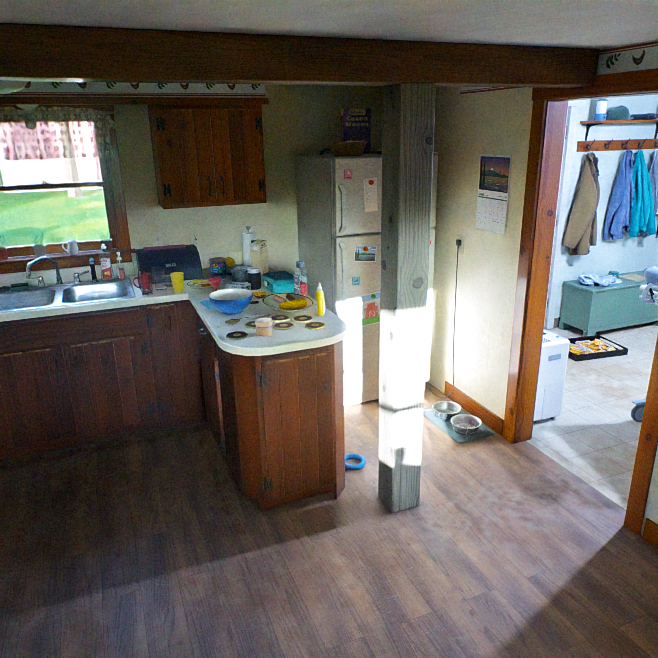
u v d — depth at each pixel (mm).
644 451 2580
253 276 3412
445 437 3562
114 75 1855
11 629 2232
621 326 5262
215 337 2701
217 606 2323
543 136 2910
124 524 2820
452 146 3643
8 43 1726
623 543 2633
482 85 2436
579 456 3332
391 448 2763
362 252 3618
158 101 3291
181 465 3312
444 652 2102
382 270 2591
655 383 2478
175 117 3374
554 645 2122
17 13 1584
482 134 3353
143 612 2300
